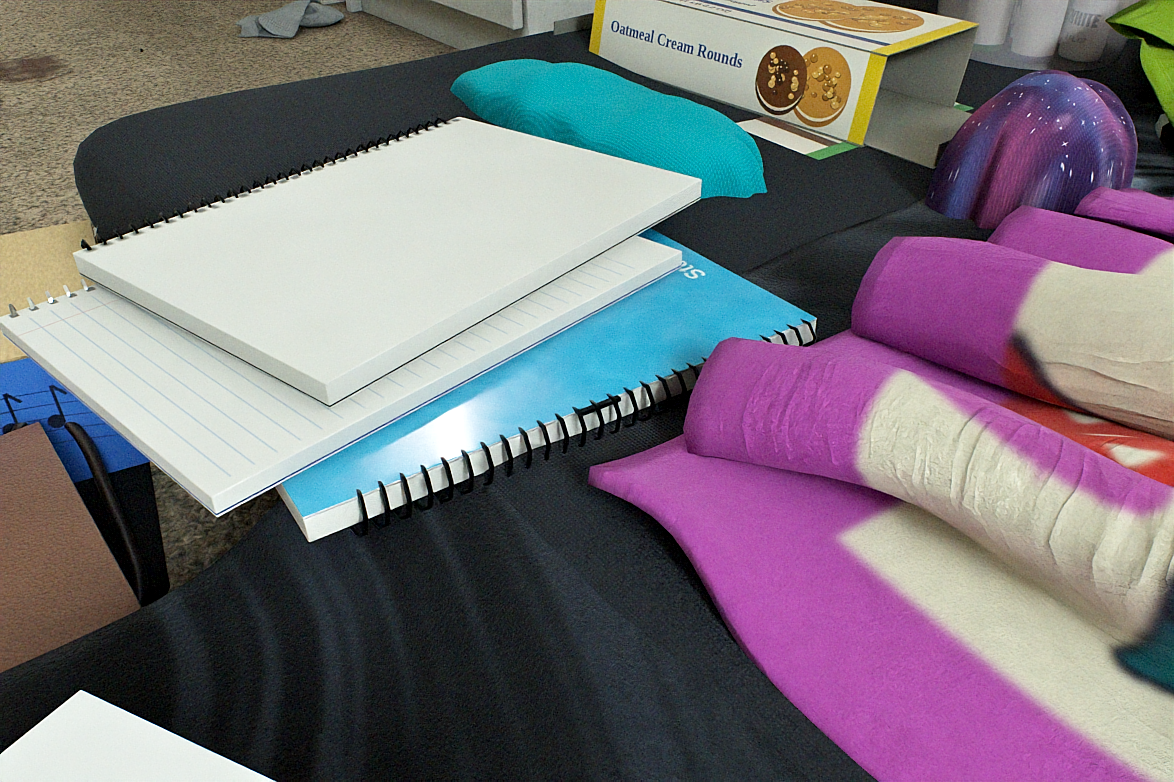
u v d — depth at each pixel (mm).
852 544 331
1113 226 438
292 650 338
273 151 612
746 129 699
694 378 413
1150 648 279
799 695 279
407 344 392
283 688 327
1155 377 341
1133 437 343
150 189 596
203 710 319
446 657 328
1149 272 408
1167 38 694
